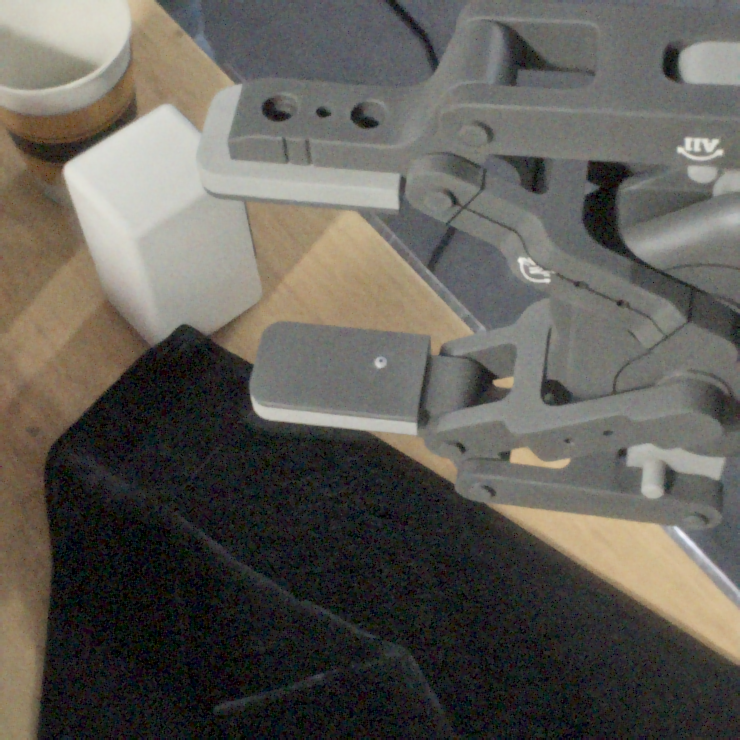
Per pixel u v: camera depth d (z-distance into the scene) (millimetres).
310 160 295
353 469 829
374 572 796
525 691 758
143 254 798
